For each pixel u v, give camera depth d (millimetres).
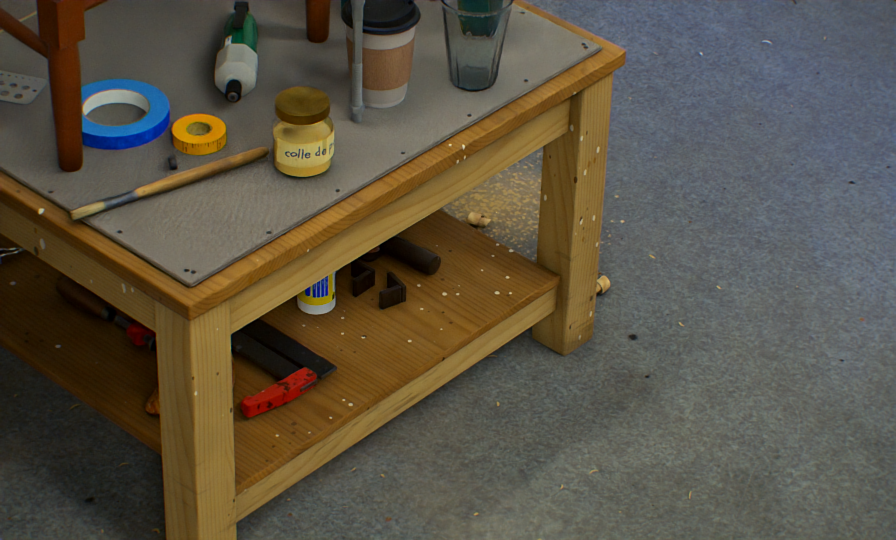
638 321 3429
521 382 3316
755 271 3529
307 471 3045
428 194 2987
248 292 2802
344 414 3051
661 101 3879
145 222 2795
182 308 2694
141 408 3051
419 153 2924
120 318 3161
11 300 3217
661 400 3294
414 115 2984
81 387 3080
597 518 3106
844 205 3665
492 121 2989
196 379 2766
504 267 3302
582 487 3151
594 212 3257
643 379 3328
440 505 3118
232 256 2748
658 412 3274
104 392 3073
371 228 2928
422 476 3160
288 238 2788
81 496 3114
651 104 3871
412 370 3123
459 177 3021
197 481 2850
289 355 3121
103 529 3067
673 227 3609
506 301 3242
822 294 3489
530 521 3098
